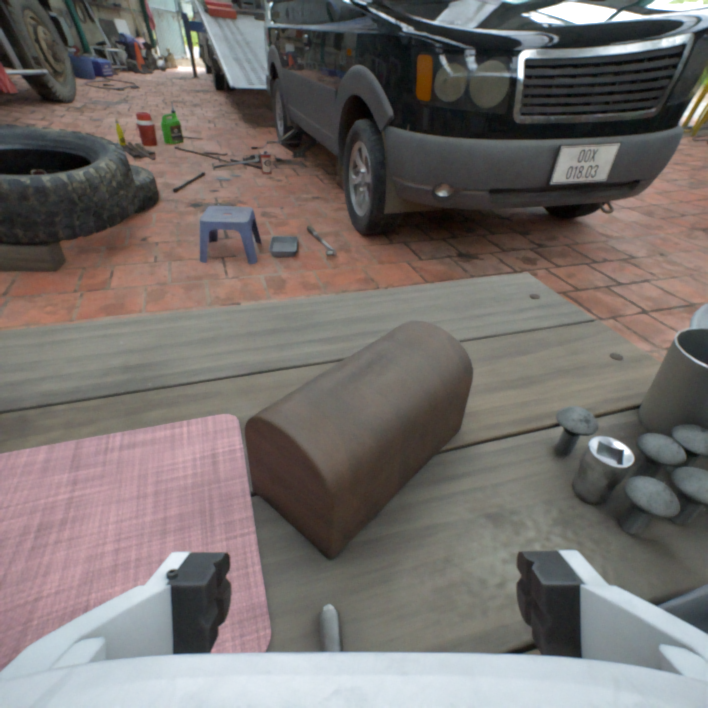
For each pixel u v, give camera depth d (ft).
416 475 1.175
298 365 1.551
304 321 1.787
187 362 1.533
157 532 1.006
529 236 9.658
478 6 7.110
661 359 6.012
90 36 34.156
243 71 19.606
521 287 2.117
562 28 6.374
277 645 0.838
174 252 8.189
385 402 0.972
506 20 6.538
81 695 0.217
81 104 20.793
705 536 1.076
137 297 6.781
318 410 0.908
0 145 8.008
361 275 7.770
